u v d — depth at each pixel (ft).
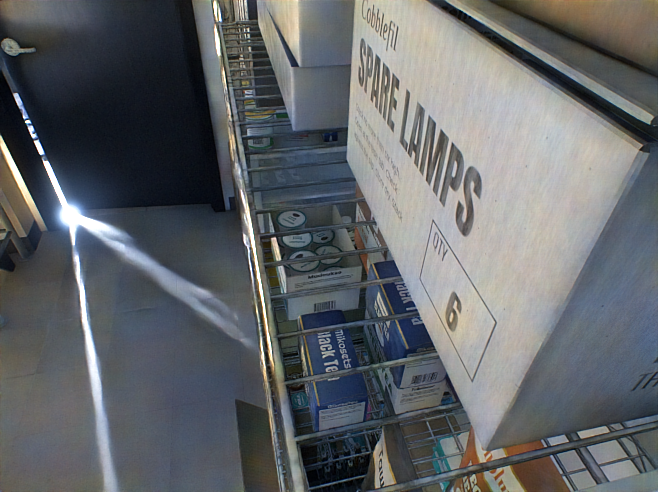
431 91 0.578
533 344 0.428
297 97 1.135
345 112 1.188
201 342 7.299
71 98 8.269
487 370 0.520
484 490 1.309
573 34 0.374
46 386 6.643
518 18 0.430
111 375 6.805
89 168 9.207
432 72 0.568
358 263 2.234
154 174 9.471
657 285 0.389
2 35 7.486
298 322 1.974
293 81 1.107
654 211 0.324
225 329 7.509
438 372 1.710
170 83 8.305
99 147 8.941
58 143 8.789
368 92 0.842
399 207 0.751
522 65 0.396
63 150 8.893
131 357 7.053
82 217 9.683
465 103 0.496
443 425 3.477
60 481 5.659
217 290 8.171
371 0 0.761
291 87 1.121
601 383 0.495
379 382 1.986
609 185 0.316
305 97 1.139
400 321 1.663
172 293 8.090
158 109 8.591
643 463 1.859
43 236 9.182
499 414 0.508
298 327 1.976
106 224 9.524
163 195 9.827
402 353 1.596
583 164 0.337
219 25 1.907
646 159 0.291
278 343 0.680
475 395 0.558
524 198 0.413
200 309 7.823
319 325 1.965
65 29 7.537
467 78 0.485
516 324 0.450
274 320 0.714
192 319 7.652
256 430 3.488
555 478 1.094
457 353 0.594
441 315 0.632
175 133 8.942
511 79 0.411
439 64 0.546
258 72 2.710
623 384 0.509
